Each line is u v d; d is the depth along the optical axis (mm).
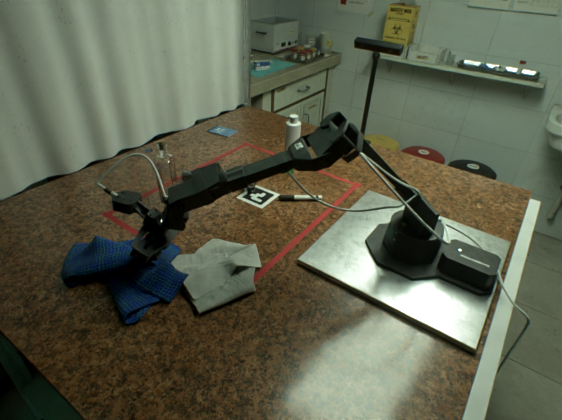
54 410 1217
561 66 2074
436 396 649
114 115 1276
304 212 1081
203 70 1522
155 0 1241
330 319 772
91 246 870
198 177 731
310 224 1035
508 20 2115
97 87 1173
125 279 819
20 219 995
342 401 633
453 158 2627
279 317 770
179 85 1425
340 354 706
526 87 2199
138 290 799
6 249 899
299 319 768
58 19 1031
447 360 707
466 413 631
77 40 1078
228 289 802
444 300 810
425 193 1199
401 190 802
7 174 1054
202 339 719
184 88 1451
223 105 1696
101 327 731
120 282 810
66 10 1031
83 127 1200
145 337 717
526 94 2214
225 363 680
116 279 817
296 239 979
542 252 2359
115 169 1232
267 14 2798
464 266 829
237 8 1552
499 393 1583
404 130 2739
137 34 1239
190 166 1272
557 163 2288
